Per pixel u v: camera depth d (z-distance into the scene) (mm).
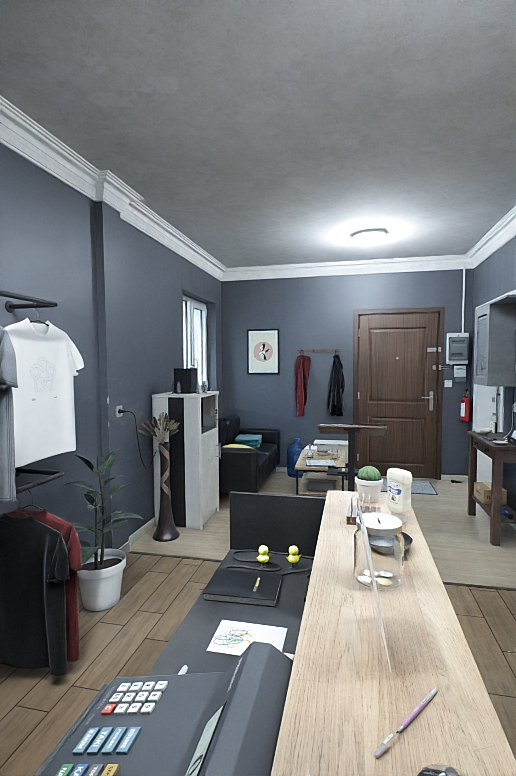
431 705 560
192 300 5104
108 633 2300
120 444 3178
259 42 1676
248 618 1156
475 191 3144
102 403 3023
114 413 3095
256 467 4266
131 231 3428
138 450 3569
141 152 2537
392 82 1919
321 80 1903
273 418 5716
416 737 512
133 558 3191
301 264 5382
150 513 3790
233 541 1587
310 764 478
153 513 3848
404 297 5260
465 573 2932
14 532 1897
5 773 1514
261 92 1984
